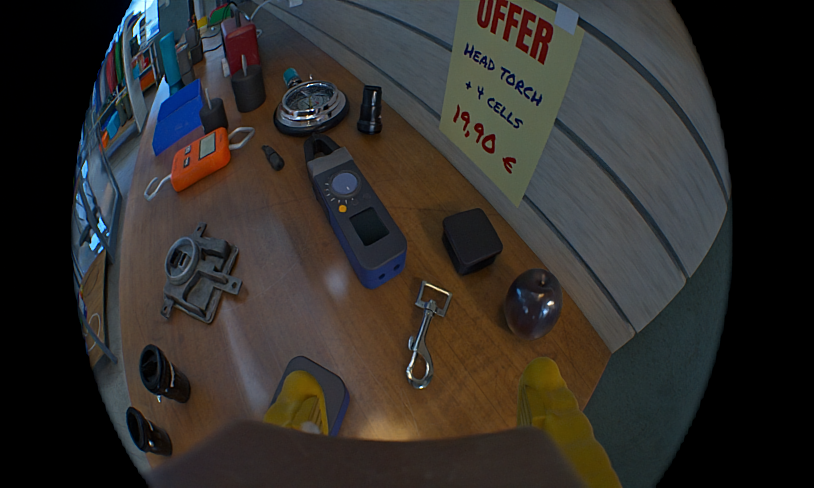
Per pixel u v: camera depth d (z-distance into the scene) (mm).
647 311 205
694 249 134
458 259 303
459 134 385
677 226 153
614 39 153
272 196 363
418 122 458
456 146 402
